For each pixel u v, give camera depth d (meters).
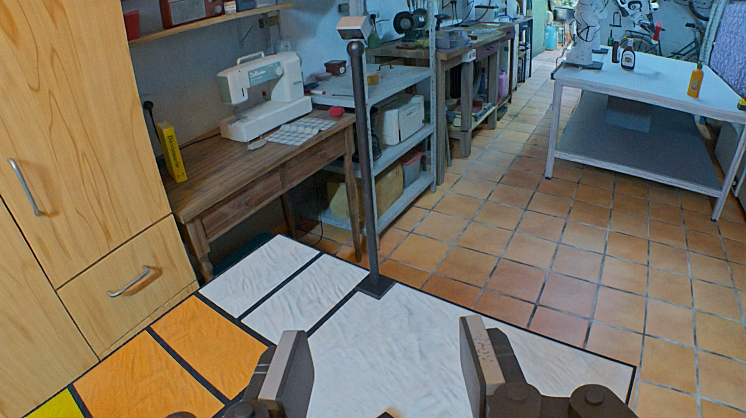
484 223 2.326
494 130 3.569
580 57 2.555
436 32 3.094
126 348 0.695
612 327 1.565
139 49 1.322
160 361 0.672
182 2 1.262
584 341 1.527
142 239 0.980
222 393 0.618
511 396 0.089
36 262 0.718
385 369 0.657
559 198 2.509
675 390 1.234
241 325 0.756
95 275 0.865
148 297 1.026
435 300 0.792
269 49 1.866
